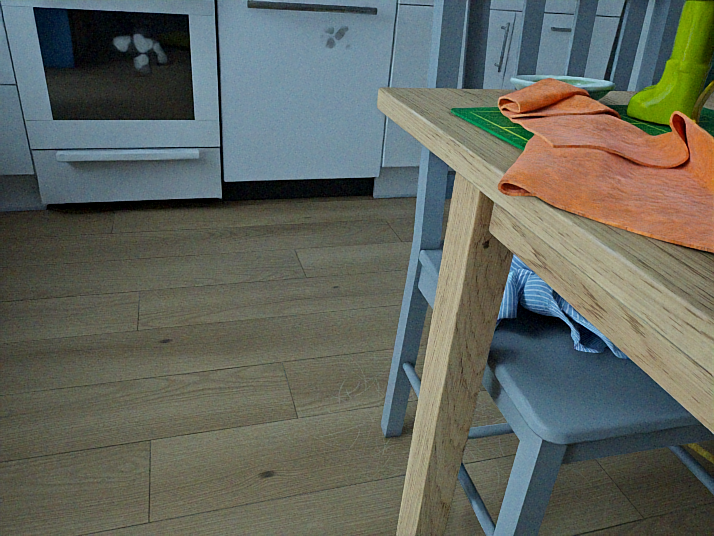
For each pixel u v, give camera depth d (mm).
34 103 1778
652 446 680
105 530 960
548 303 708
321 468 1107
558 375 674
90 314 1493
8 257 1714
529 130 435
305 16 1886
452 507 1051
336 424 1213
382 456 1145
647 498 1102
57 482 1035
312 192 2287
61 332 1418
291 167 2123
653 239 300
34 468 1058
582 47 900
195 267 1745
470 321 630
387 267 1836
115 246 1824
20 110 1794
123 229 1931
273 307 1585
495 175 384
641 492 1114
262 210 2155
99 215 2012
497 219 558
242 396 1266
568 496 1092
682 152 401
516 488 666
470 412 703
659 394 657
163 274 1695
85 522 970
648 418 622
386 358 1423
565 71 912
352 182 2315
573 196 331
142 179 1986
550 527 1029
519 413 677
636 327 394
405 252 1938
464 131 461
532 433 627
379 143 2176
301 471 1097
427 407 716
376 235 2038
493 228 566
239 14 1828
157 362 1345
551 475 642
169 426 1173
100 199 1979
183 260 1777
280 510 1018
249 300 1607
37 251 1759
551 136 404
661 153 418
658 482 1139
